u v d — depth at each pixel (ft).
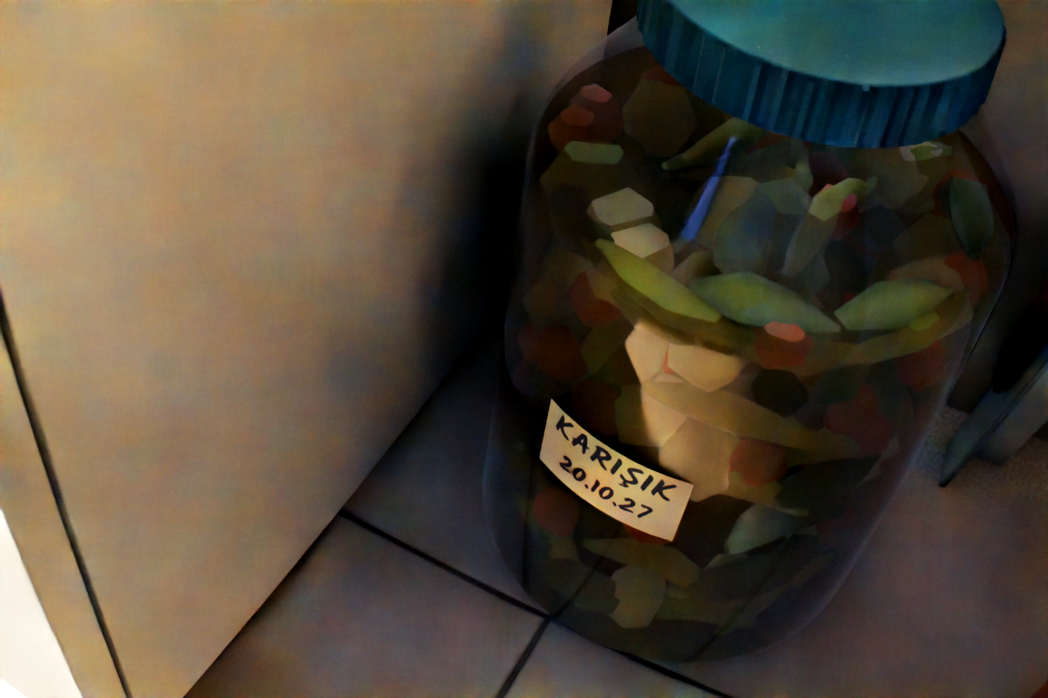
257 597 1.426
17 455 0.883
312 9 1.093
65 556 0.989
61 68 0.798
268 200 1.128
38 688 1.202
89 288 0.902
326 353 1.373
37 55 0.772
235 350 1.159
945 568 1.661
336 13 1.137
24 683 1.234
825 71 1.103
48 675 1.128
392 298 1.513
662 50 1.255
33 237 0.821
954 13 1.214
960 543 1.703
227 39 0.979
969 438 1.764
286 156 1.134
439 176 1.527
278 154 1.118
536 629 1.613
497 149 1.708
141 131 0.906
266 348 1.222
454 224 1.641
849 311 1.193
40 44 0.771
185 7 0.911
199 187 1.008
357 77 1.221
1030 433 1.769
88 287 0.900
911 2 1.234
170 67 0.917
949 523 1.743
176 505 1.143
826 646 1.553
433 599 1.661
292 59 1.087
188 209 1.002
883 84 1.085
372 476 1.880
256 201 1.107
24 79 0.767
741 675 1.520
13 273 0.811
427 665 1.555
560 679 1.529
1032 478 1.811
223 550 1.283
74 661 1.055
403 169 1.409
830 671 1.511
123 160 0.896
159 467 1.088
